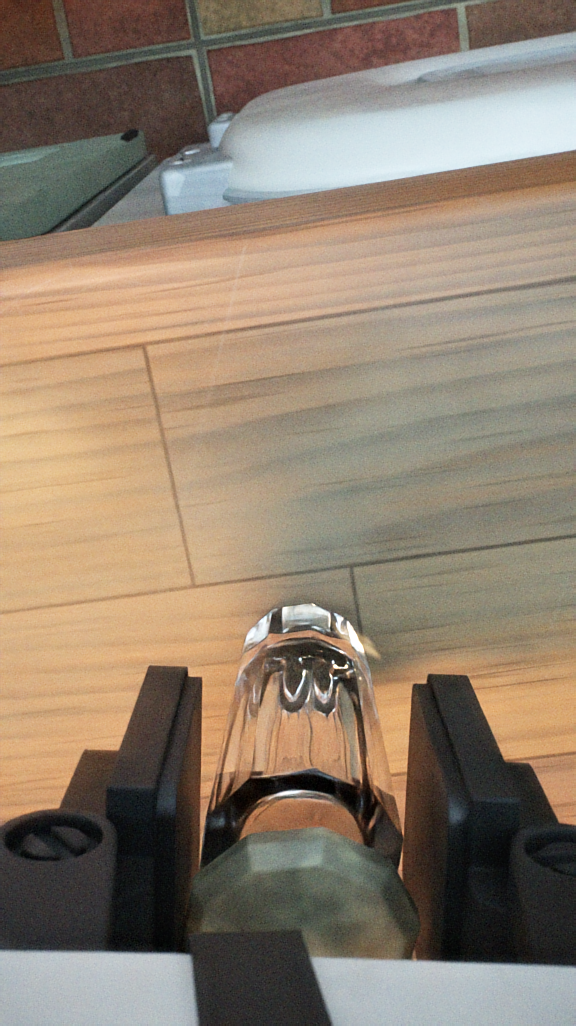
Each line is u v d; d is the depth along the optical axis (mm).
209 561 193
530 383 181
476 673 201
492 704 203
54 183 598
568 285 175
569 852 114
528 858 112
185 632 198
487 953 115
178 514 190
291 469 187
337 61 1011
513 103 405
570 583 194
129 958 82
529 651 199
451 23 999
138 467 187
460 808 121
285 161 434
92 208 665
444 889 122
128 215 595
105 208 703
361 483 188
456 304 176
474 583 194
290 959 81
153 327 178
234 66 1014
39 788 211
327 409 183
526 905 104
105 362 181
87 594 196
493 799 119
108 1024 73
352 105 458
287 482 188
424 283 175
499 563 193
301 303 177
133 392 182
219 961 80
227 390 182
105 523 191
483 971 82
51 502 190
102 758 144
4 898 102
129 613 197
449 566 193
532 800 136
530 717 204
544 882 108
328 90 576
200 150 523
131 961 82
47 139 1039
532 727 205
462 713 141
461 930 123
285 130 442
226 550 192
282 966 80
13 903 101
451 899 122
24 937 96
